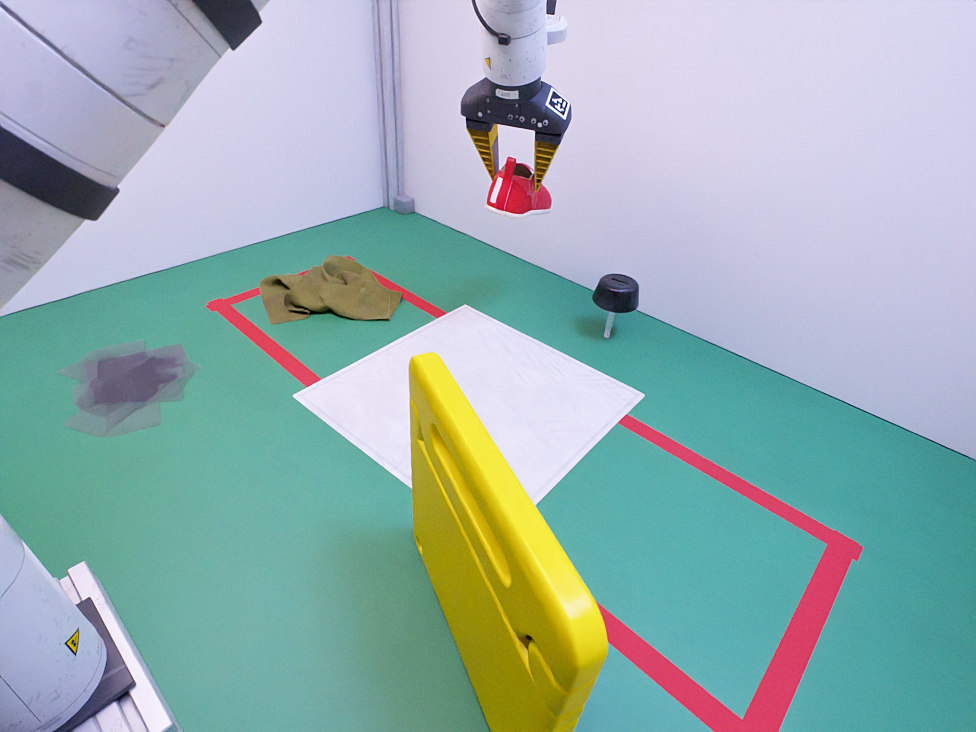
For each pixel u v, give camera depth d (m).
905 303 0.723
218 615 0.512
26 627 0.346
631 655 0.505
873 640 0.530
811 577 0.582
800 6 0.667
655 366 0.879
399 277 1.073
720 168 0.812
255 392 0.771
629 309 0.865
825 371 0.833
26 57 0.185
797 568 0.590
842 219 0.732
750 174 0.787
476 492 0.335
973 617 0.556
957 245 0.661
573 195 1.011
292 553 0.569
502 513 0.306
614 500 0.652
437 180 1.249
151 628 0.499
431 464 0.439
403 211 1.325
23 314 0.894
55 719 0.388
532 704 0.322
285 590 0.536
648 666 0.497
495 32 0.556
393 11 1.104
